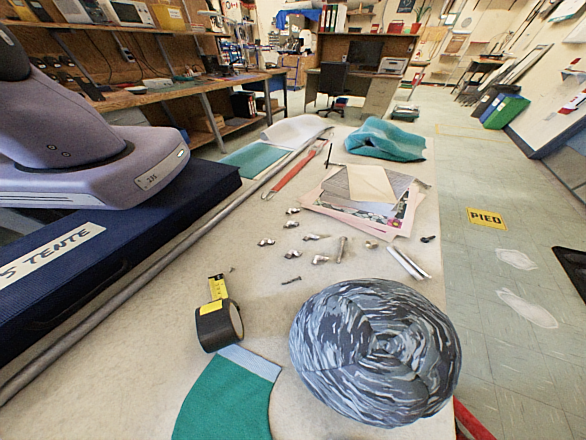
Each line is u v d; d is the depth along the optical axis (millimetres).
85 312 305
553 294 1038
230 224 459
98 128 285
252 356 267
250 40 7088
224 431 215
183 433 213
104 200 291
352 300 205
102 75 1493
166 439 211
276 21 6038
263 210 500
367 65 2959
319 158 731
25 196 283
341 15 2595
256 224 461
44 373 250
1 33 198
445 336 174
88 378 247
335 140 870
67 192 275
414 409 146
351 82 3314
